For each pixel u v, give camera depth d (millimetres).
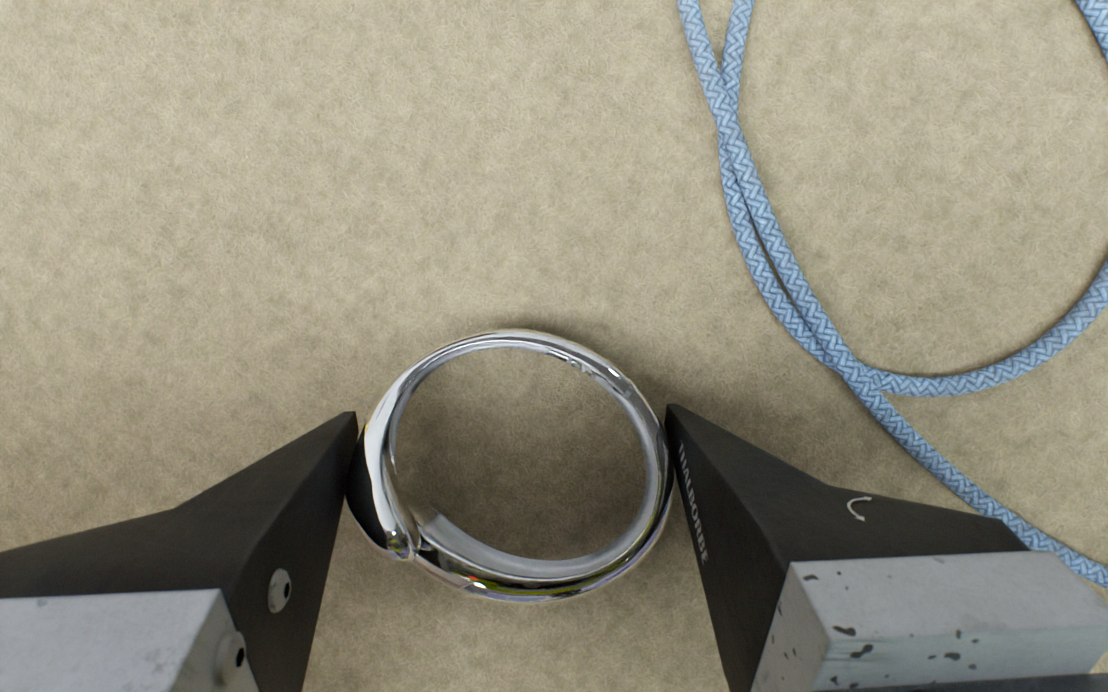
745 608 92
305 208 144
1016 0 133
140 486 150
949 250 137
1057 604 72
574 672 147
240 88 143
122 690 60
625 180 140
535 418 144
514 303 143
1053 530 139
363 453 121
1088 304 132
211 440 149
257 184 144
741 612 93
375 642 150
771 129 137
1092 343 137
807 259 139
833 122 137
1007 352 138
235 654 71
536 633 147
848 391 140
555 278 142
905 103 136
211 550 79
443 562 124
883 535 85
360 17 141
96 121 145
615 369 127
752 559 89
